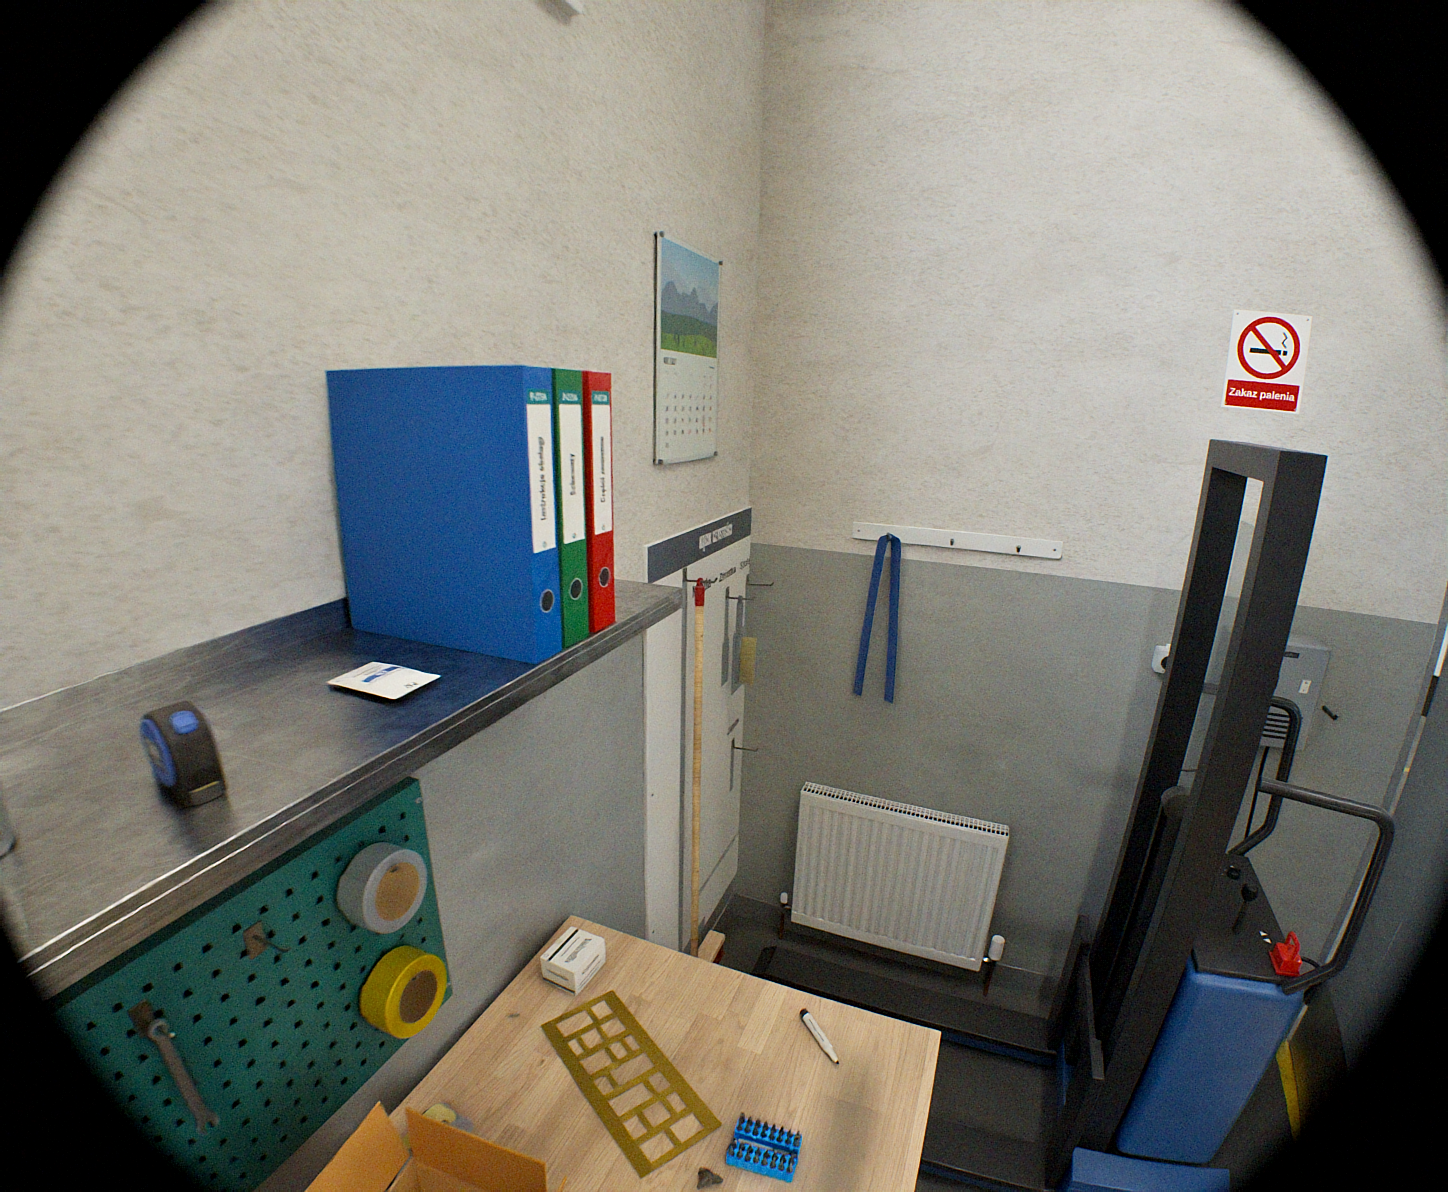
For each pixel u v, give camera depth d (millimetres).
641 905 1842
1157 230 1616
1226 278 1582
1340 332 1505
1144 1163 1428
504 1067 1078
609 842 1618
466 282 963
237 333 665
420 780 1012
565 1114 1003
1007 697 2068
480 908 1182
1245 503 1695
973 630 2058
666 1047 1136
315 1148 855
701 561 1889
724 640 2149
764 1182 908
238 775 509
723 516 2015
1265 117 1436
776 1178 914
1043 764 2076
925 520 2030
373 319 825
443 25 827
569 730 1389
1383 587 1600
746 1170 926
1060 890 2152
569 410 751
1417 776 1593
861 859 2289
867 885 2306
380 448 760
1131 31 1500
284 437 738
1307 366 1558
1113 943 1771
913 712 2194
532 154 1044
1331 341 1520
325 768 529
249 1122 726
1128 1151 1439
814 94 1837
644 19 1266
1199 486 1731
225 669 702
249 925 730
